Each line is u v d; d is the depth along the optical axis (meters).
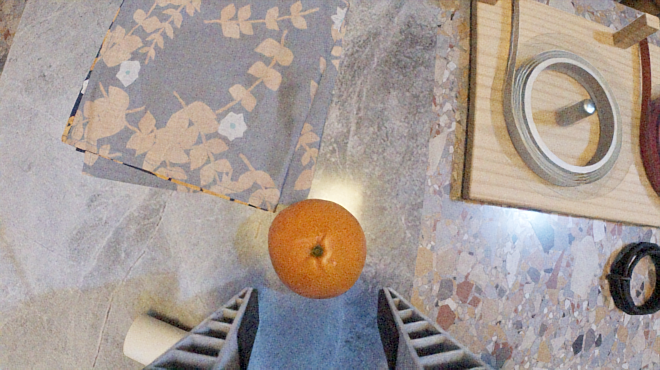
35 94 0.232
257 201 0.226
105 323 0.216
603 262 0.240
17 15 0.239
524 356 0.229
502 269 0.236
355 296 0.228
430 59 0.250
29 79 0.233
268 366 0.220
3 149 0.225
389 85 0.246
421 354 0.104
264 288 0.226
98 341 0.214
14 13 0.239
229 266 0.226
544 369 0.229
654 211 0.233
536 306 0.234
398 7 0.254
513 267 0.236
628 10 0.271
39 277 0.216
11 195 0.222
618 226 0.245
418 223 0.236
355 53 0.247
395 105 0.244
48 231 0.221
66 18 0.240
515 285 0.235
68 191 0.225
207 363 0.091
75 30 0.239
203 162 0.228
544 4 0.248
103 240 0.223
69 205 0.224
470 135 0.237
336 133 0.240
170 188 0.228
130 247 0.224
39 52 0.236
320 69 0.236
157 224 0.226
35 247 0.219
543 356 0.230
